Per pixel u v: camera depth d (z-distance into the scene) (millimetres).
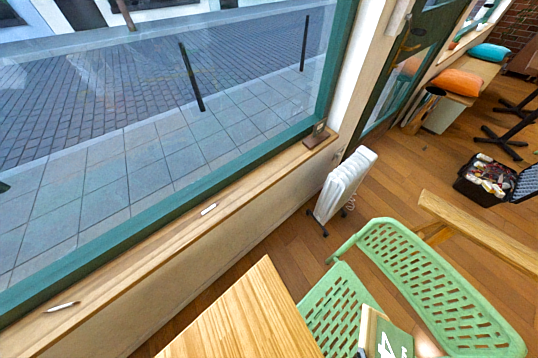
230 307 445
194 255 768
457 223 854
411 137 1980
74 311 523
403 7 639
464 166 1605
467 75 1735
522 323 961
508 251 769
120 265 601
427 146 1802
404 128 1996
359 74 796
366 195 1501
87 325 571
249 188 798
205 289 1087
